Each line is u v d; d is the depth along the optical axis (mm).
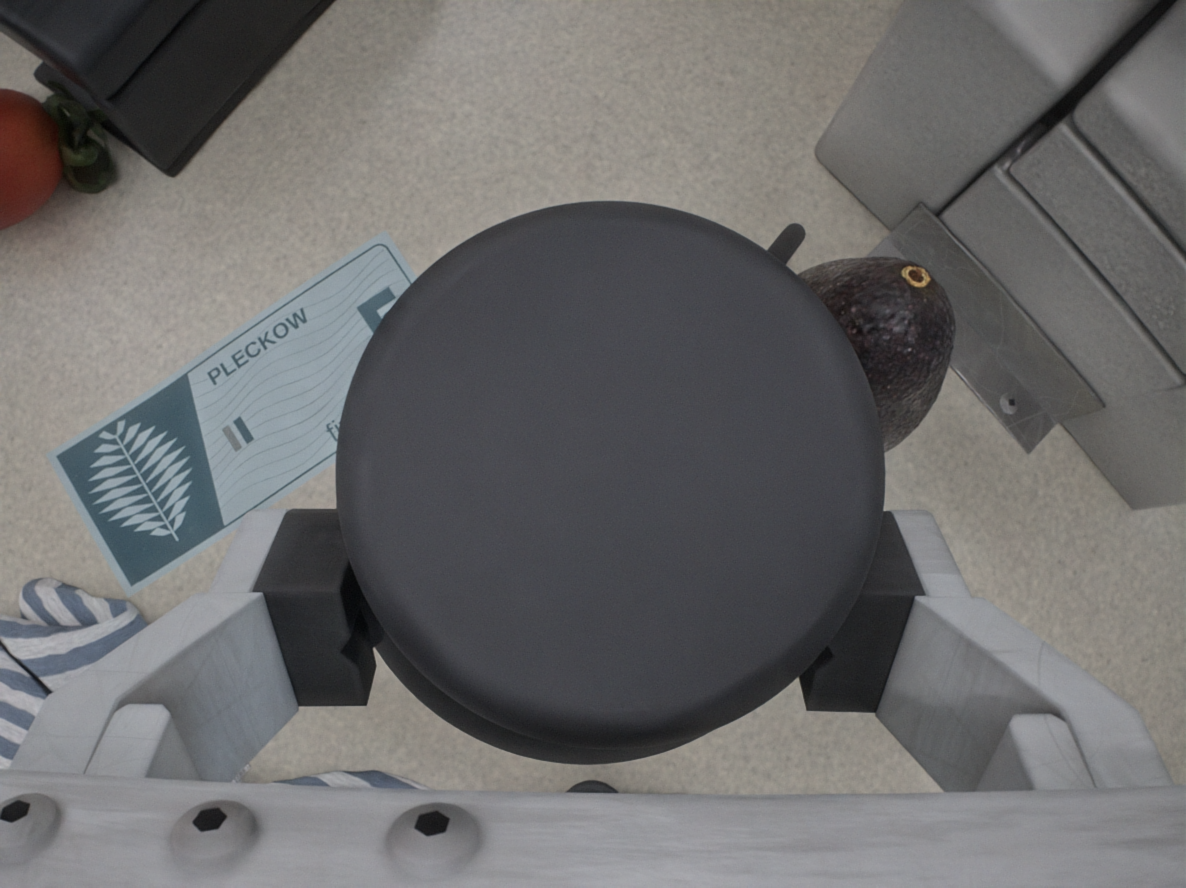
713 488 80
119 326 330
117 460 326
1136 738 69
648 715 81
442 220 325
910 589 87
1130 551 322
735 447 80
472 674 81
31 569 335
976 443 323
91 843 58
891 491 324
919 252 308
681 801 60
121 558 323
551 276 79
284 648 97
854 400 79
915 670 89
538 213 80
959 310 316
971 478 323
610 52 320
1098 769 67
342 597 92
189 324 329
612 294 79
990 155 241
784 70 318
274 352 328
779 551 80
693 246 79
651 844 56
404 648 83
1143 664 324
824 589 80
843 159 302
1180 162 184
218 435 330
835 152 302
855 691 96
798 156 320
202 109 307
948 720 87
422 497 81
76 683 81
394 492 81
